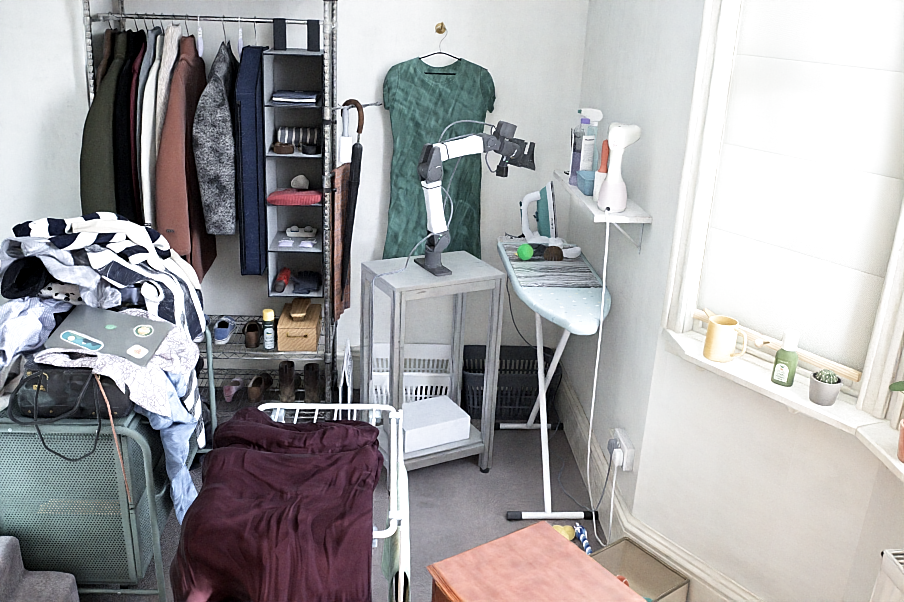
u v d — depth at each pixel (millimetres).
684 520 2576
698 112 2266
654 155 2609
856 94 1939
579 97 3659
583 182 2855
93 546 2363
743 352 2220
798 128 2076
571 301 2860
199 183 3122
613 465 3002
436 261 3079
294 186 3467
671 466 2584
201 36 3202
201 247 3487
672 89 2449
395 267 3098
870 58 1898
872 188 1946
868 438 1892
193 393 2790
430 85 3506
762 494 2321
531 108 3660
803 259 2125
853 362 2058
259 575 1597
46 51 3071
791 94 2075
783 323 2204
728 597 2455
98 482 2298
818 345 2130
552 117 3681
